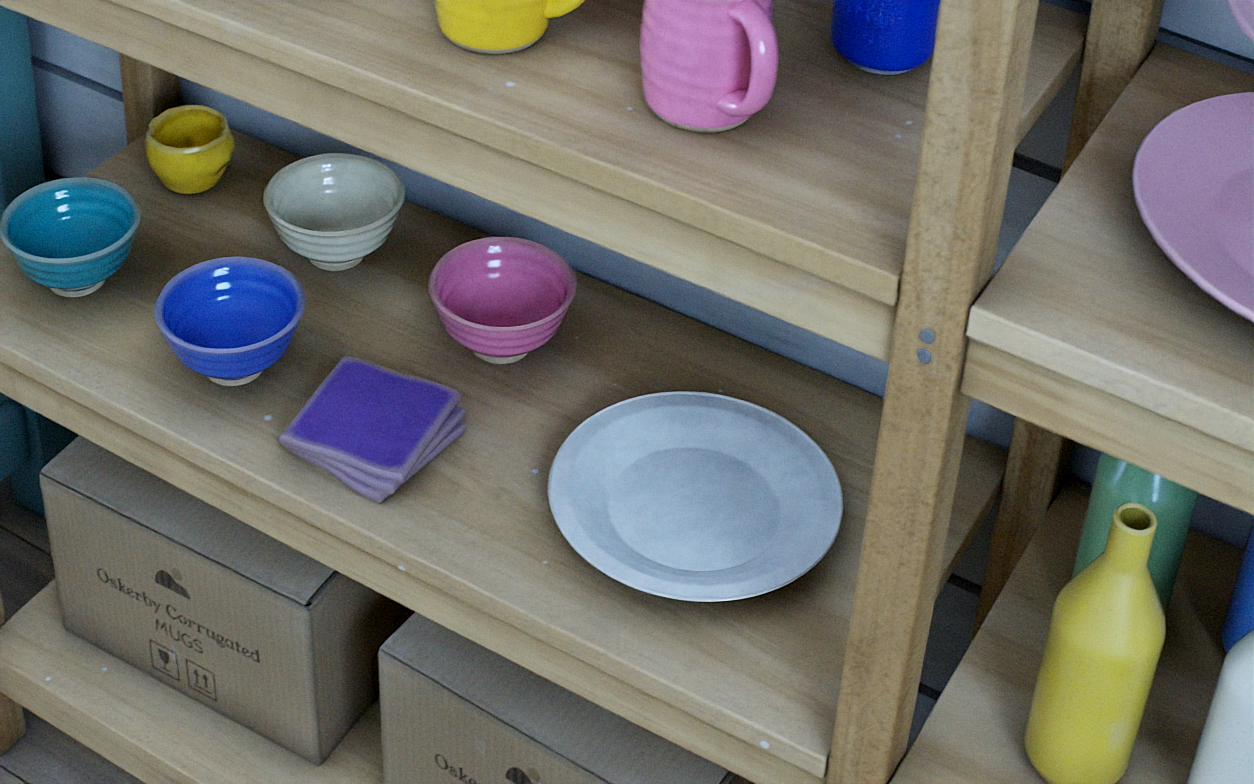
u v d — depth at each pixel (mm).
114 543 1689
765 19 1091
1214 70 1252
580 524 1378
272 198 1605
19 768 1854
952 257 1025
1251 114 1163
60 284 1538
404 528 1393
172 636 1714
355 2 1244
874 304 1076
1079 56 1272
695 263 1127
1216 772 1179
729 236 1095
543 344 1523
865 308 1080
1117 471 1282
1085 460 1476
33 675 1755
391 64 1187
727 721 1285
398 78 1175
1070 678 1187
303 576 1616
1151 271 1070
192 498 1678
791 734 1269
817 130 1158
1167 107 1210
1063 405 1042
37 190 1589
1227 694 1155
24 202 1580
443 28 1205
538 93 1171
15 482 2117
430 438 1438
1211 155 1133
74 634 1798
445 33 1206
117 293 1581
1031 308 1036
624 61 1206
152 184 1703
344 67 1186
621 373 1542
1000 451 1498
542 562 1376
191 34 1254
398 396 1469
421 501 1416
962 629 1620
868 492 1453
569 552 1386
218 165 1671
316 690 1651
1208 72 1249
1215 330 1032
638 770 1483
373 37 1211
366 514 1402
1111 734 1201
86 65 1857
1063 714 1203
